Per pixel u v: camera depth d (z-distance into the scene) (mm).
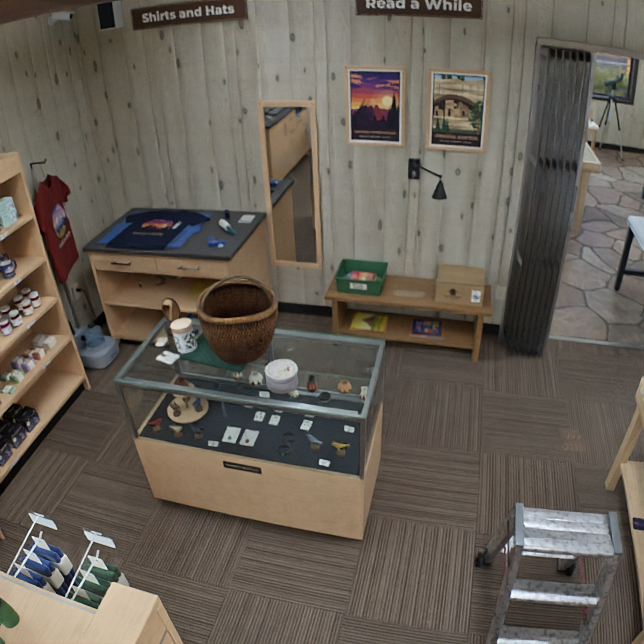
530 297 3844
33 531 2900
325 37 3321
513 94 3225
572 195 3234
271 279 4521
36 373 3346
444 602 2502
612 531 1893
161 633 1026
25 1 436
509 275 3890
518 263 3721
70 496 3119
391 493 3080
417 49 3222
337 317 4097
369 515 2964
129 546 2834
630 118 8130
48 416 3517
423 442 3389
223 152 3971
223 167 4042
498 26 3005
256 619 2481
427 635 2368
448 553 2731
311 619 2473
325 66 3431
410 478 3161
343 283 3958
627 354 3986
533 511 2033
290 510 2746
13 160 2889
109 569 1171
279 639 2392
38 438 3459
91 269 4407
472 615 2431
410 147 3612
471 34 3079
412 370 3969
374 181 3820
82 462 3347
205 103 3777
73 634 931
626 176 7395
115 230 4037
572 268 5117
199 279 4333
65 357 3806
